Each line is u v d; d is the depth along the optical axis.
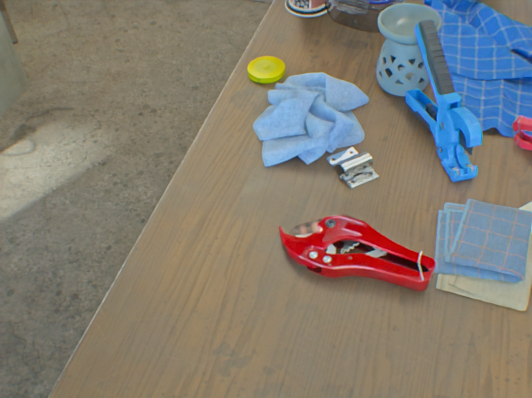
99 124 2.621
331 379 0.780
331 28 1.278
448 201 0.958
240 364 0.800
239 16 3.093
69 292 2.073
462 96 1.095
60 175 2.436
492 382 0.765
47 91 2.789
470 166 0.974
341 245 0.906
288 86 1.136
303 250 0.883
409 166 1.011
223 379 0.788
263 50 1.242
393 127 1.074
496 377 0.769
